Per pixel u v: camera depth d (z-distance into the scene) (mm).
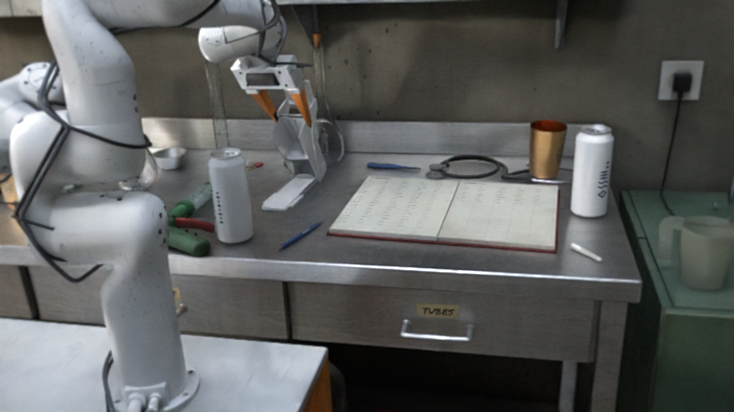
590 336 1146
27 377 1060
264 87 1367
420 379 1961
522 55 1561
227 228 1239
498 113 1623
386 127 1673
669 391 1194
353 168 1607
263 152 1746
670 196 1579
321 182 1531
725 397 1177
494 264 1144
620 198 1626
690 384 1181
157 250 897
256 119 1737
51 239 865
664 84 1513
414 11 1570
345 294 1208
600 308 1129
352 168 1608
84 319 1346
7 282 1349
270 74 1324
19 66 1822
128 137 849
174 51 1721
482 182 1454
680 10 1462
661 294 1192
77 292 1324
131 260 877
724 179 1580
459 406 1879
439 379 1948
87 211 868
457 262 1156
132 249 871
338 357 1987
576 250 1171
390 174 1560
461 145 1654
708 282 1217
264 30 1108
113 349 945
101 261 890
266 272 1201
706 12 1454
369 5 1584
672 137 1547
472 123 1628
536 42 1544
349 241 1248
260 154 1732
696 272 1252
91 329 1179
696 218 1464
